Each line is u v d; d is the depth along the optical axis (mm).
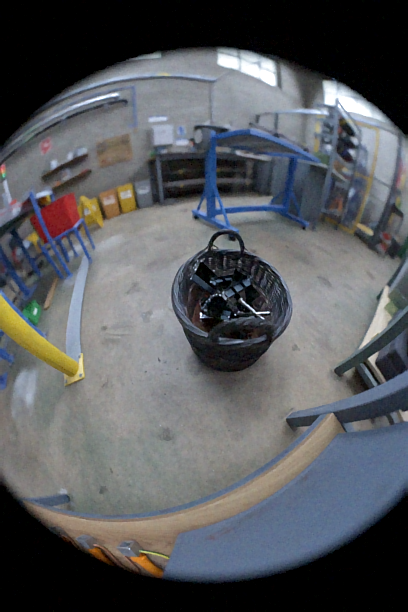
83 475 237
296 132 1904
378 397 116
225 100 1059
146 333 636
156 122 1216
